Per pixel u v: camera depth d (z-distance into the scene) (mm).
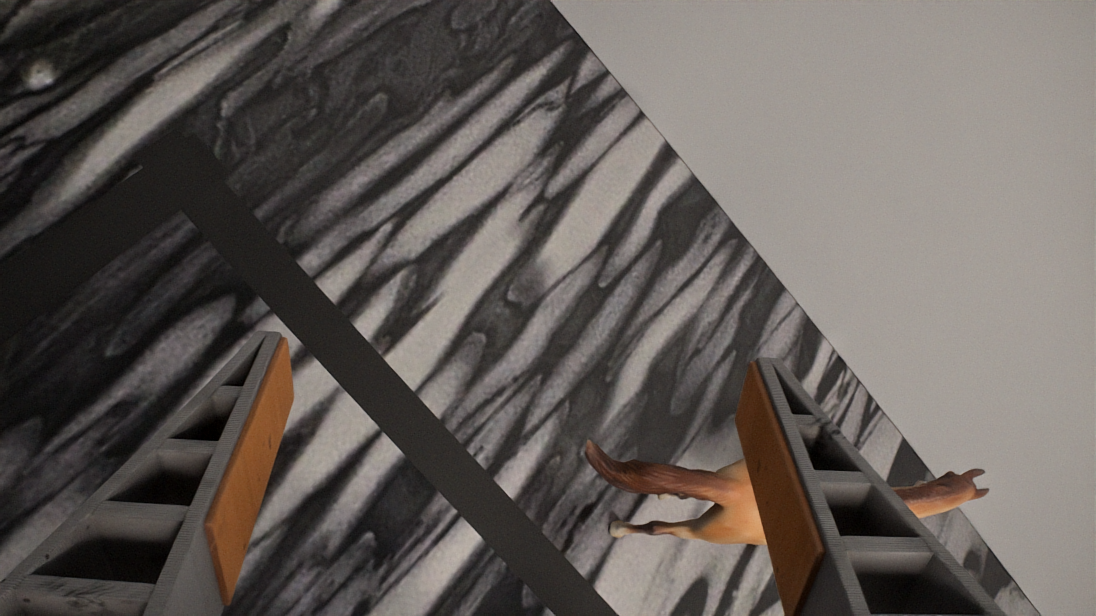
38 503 410
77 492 420
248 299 487
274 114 522
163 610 93
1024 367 604
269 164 513
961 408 664
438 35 596
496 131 599
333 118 541
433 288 545
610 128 651
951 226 570
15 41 458
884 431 714
